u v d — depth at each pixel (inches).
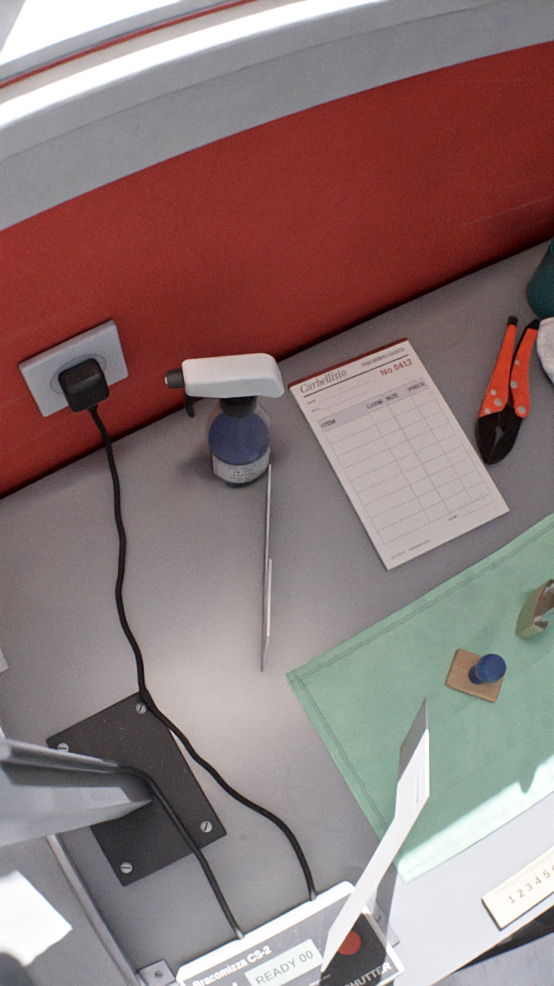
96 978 20.46
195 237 23.08
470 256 33.82
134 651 27.86
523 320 33.91
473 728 27.58
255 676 28.08
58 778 13.85
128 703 27.24
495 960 30.25
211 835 25.71
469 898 25.38
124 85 15.14
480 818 26.40
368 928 23.40
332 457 30.92
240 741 27.23
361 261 29.45
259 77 17.70
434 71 21.34
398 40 18.67
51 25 14.74
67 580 29.05
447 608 29.15
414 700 27.89
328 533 30.09
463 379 32.69
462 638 28.75
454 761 27.14
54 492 30.26
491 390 31.86
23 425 27.04
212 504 30.33
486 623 28.98
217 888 24.83
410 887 25.52
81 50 15.06
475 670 27.09
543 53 22.76
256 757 27.05
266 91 18.26
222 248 24.27
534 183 30.65
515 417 31.57
